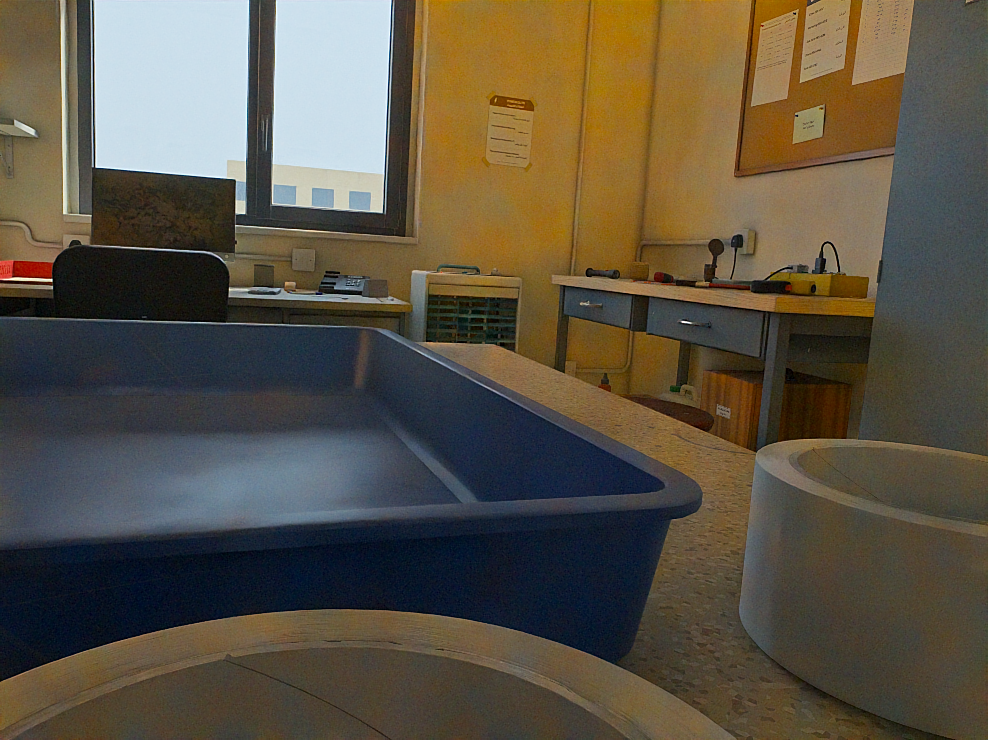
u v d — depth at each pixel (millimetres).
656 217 3586
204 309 1987
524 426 281
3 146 2896
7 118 2886
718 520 322
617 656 190
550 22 3442
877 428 1714
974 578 171
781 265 2729
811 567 195
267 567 152
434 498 315
